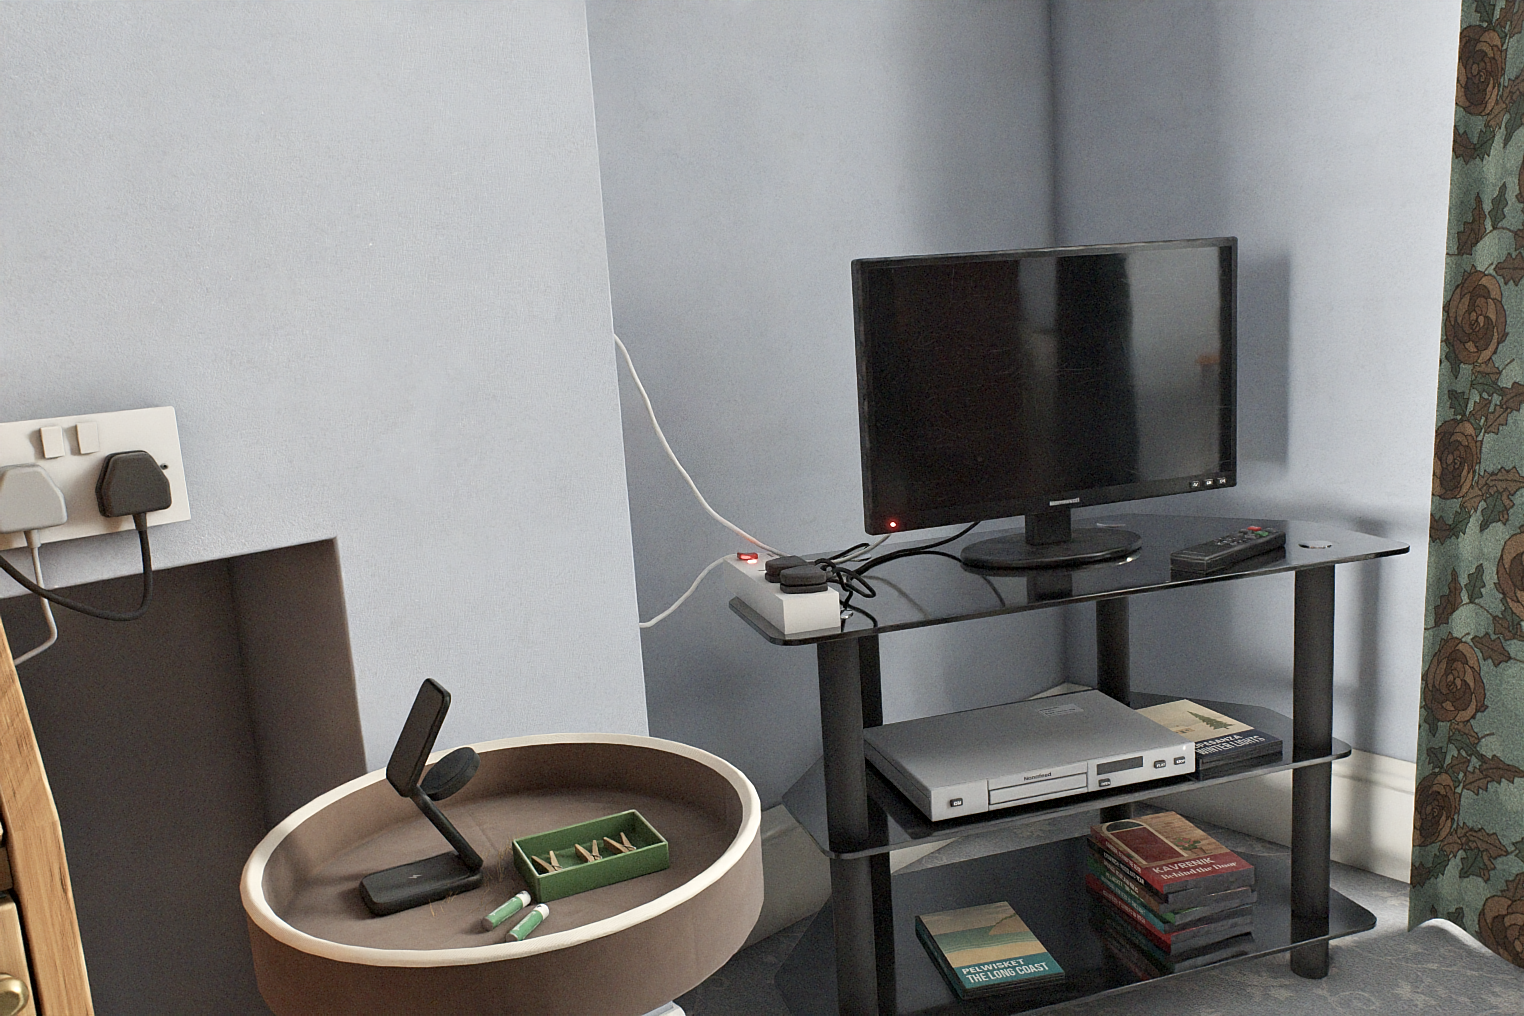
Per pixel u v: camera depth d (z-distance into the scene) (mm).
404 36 1046
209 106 950
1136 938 1606
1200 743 1591
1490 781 1636
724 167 1687
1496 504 1591
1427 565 1630
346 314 1035
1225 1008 1591
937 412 1497
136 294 928
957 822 1441
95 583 1217
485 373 1126
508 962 738
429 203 1075
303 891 941
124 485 885
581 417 1198
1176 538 1648
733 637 1776
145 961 1281
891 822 1453
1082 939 1613
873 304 1449
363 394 1052
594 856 942
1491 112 1559
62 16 880
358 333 1044
